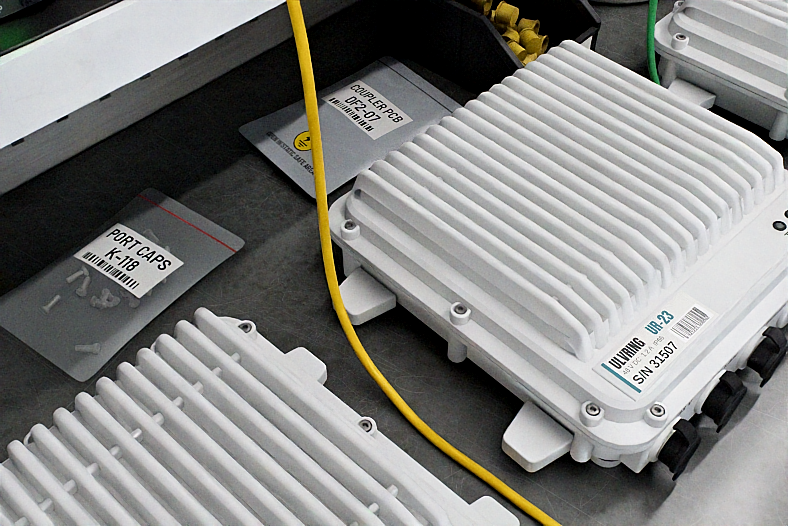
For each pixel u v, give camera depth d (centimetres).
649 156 58.4
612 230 54.7
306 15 83.4
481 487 52.5
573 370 50.0
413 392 56.9
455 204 56.3
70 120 70.4
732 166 58.6
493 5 84.2
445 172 57.6
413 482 42.9
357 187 58.8
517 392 54.9
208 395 47.6
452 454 53.4
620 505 51.8
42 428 44.9
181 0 41.7
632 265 53.1
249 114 75.6
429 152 59.9
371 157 70.1
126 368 47.3
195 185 69.8
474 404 56.3
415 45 79.1
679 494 52.2
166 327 60.5
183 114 75.6
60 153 71.3
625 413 48.9
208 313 49.7
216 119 75.1
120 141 73.3
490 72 74.5
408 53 80.3
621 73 64.7
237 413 46.0
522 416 53.2
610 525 50.9
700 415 55.8
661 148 59.0
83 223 67.0
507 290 52.3
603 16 85.2
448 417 55.7
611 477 52.9
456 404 56.3
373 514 41.8
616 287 51.4
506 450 52.5
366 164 69.8
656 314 52.5
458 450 54.1
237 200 68.6
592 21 77.2
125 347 59.4
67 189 69.5
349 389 57.1
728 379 51.3
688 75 74.7
